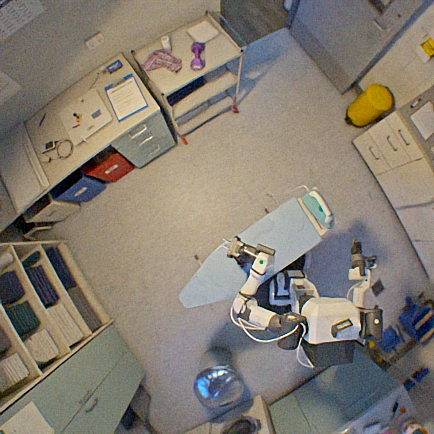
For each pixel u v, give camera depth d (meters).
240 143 2.500
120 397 1.723
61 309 1.874
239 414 2.192
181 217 2.463
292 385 2.364
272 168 2.485
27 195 1.551
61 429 1.094
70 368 1.479
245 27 2.580
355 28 1.784
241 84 2.537
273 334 2.397
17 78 1.261
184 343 2.396
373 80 2.210
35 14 0.995
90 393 1.484
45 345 1.486
